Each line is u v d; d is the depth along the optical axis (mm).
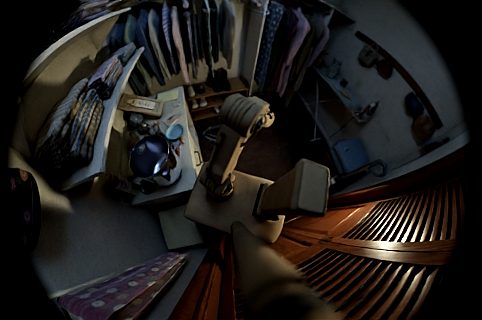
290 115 2023
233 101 225
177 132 767
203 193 544
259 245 142
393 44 350
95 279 177
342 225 493
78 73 217
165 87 1365
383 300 64
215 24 615
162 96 873
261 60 1110
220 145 281
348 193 764
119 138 617
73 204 224
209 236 1261
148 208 797
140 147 711
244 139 289
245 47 1186
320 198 221
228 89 1434
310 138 1899
